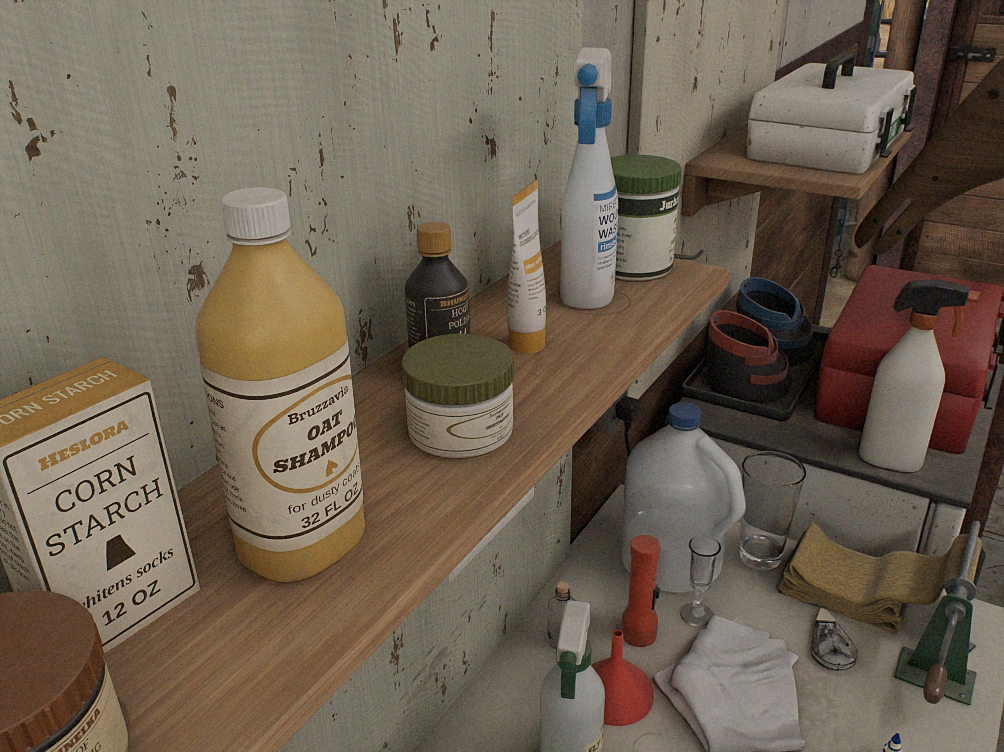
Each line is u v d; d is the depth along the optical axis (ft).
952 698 3.695
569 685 3.027
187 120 1.897
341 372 1.722
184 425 2.096
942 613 3.655
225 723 1.530
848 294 14.389
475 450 2.196
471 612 3.677
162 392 2.016
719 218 5.289
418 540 1.944
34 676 1.295
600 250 2.846
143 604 1.709
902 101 4.695
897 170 13.691
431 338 2.310
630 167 3.063
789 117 4.373
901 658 3.878
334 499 1.803
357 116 2.352
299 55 2.125
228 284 1.583
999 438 5.973
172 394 2.042
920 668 3.823
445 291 2.435
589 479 4.667
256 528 1.760
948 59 12.942
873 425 4.462
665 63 4.031
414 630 3.297
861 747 3.505
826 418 4.896
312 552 1.805
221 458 1.733
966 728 3.575
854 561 4.293
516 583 4.005
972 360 4.455
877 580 4.118
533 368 2.613
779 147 4.462
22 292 1.673
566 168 3.448
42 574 1.518
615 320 2.885
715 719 3.526
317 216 2.313
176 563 1.746
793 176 4.322
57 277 1.727
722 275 3.196
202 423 2.143
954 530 4.403
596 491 4.803
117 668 1.640
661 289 3.094
